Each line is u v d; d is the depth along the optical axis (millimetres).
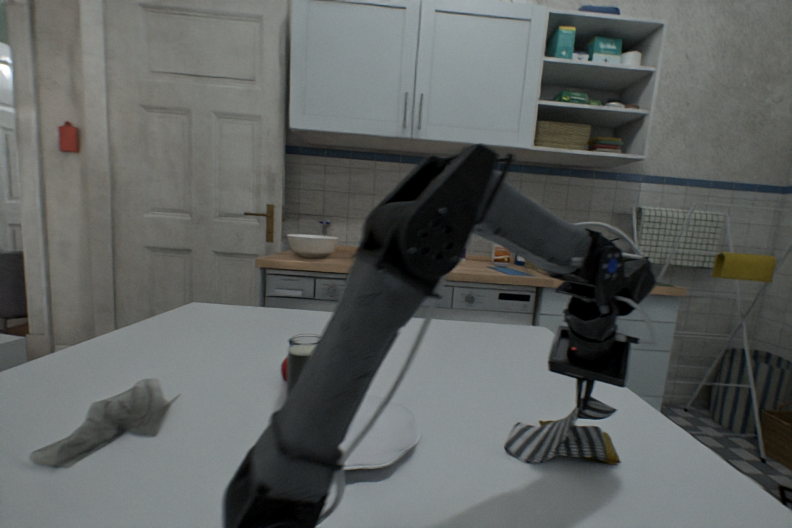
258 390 693
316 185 2041
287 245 2082
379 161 2035
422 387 758
